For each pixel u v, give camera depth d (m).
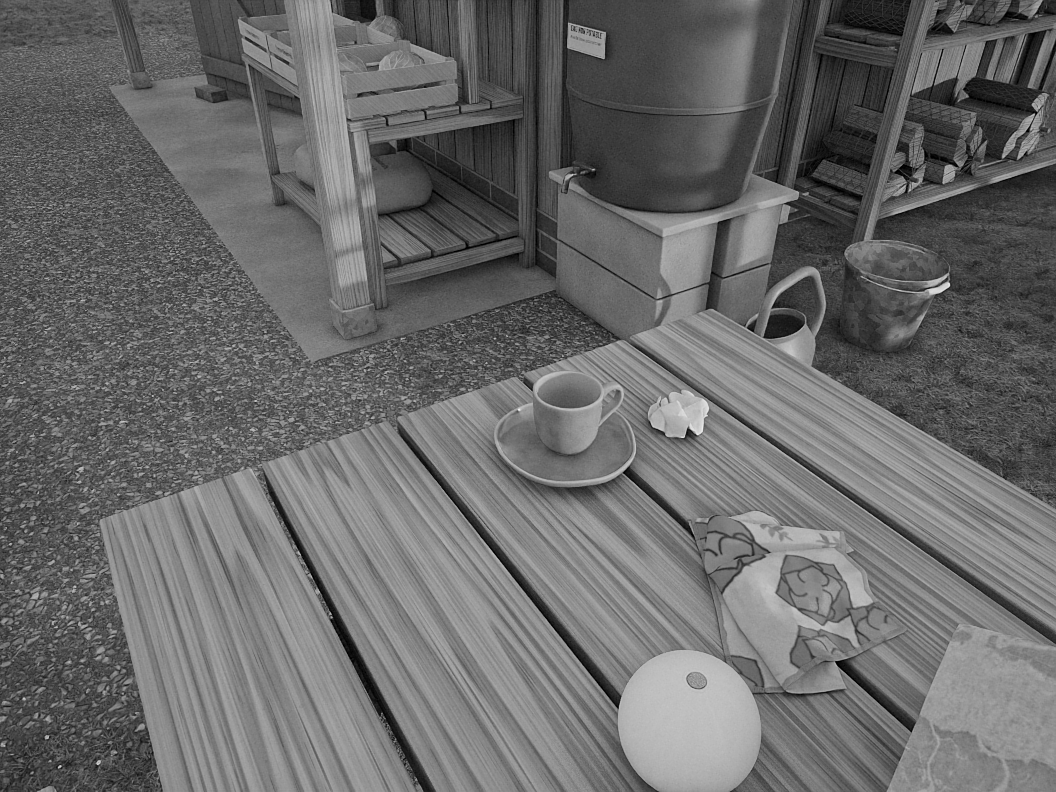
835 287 2.658
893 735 0.505
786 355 0.886
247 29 2.821
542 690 0.533
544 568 0.624
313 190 3.057
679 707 0.435
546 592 0.604
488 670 0.546
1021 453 1.919
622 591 0.605
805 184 3.032
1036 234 3.020
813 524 0.664
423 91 2.280
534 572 0.621
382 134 2.261
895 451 0.743
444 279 2.711
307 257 2.864
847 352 2.311
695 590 0.605
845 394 0.822
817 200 2.958
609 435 0.753
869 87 3.083
